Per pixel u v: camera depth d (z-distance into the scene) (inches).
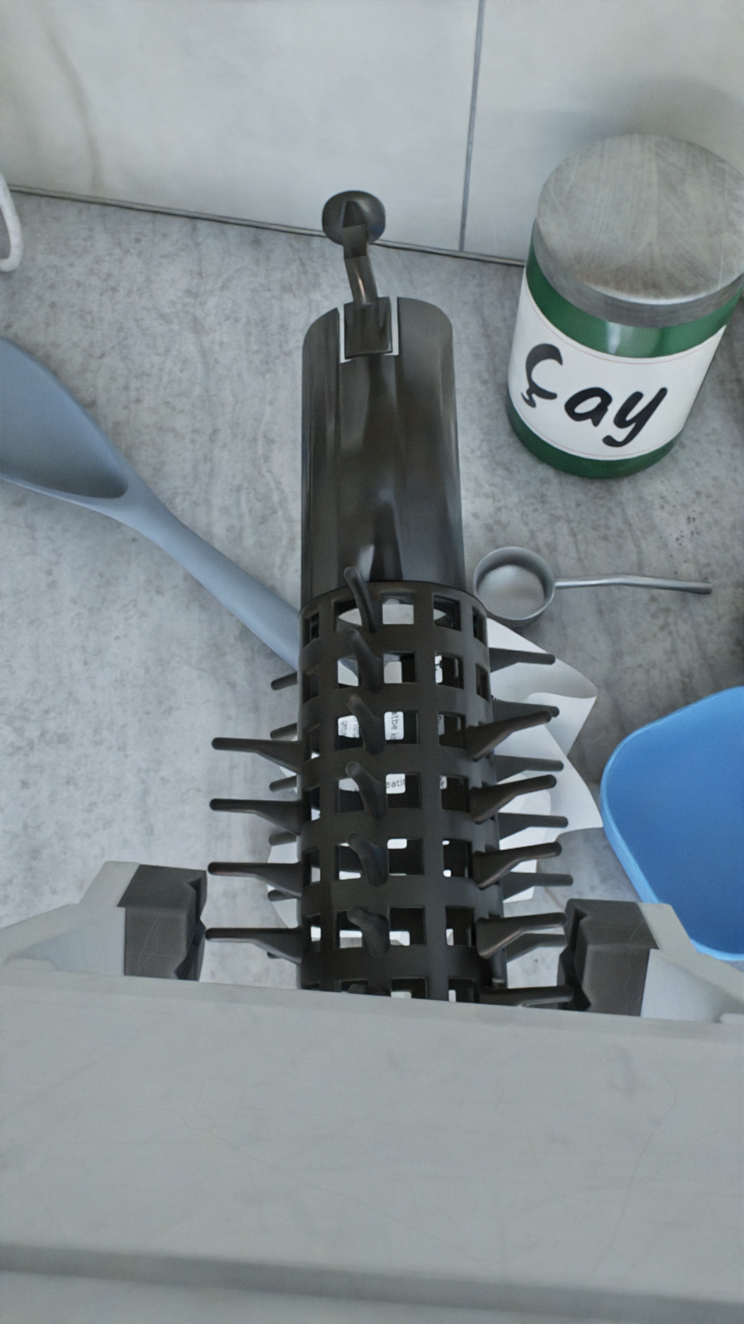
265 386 22.41
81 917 5.49
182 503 21.39
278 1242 3.05
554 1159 3.46
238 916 18.30
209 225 24.10
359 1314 2.95
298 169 22.45
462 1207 3.23
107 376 22.60
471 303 23.11
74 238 24.04
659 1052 4.07
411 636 6.60
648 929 5.86
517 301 23.10
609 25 18.24
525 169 21.27
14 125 22.99
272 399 22.28
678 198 17.48
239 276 23.53
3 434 21.90
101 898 5.73
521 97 19.84
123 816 19.00
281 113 21.26
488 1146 3.50
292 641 19.41
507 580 20.48
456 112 20.40
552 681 18.08
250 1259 2.99
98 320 23.16
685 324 17.34
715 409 21.95
